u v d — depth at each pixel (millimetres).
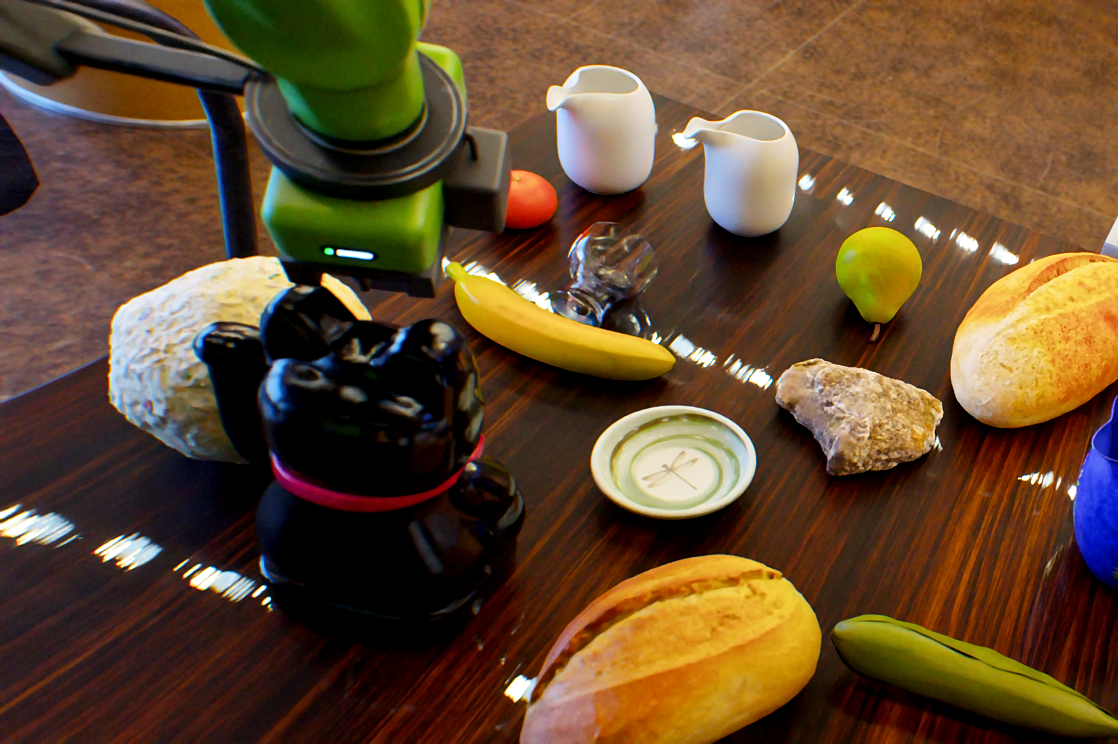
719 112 2917
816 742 544
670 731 470
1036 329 762
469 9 3002
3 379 1678
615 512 626
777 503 662
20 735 468
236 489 575
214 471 581
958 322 868
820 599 614
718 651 484
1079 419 808
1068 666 622
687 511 610
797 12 3612
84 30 389
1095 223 2989
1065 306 788
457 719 508
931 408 737
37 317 1782
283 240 394
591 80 864
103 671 491
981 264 948
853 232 934
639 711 464
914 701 577
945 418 768
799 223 923
